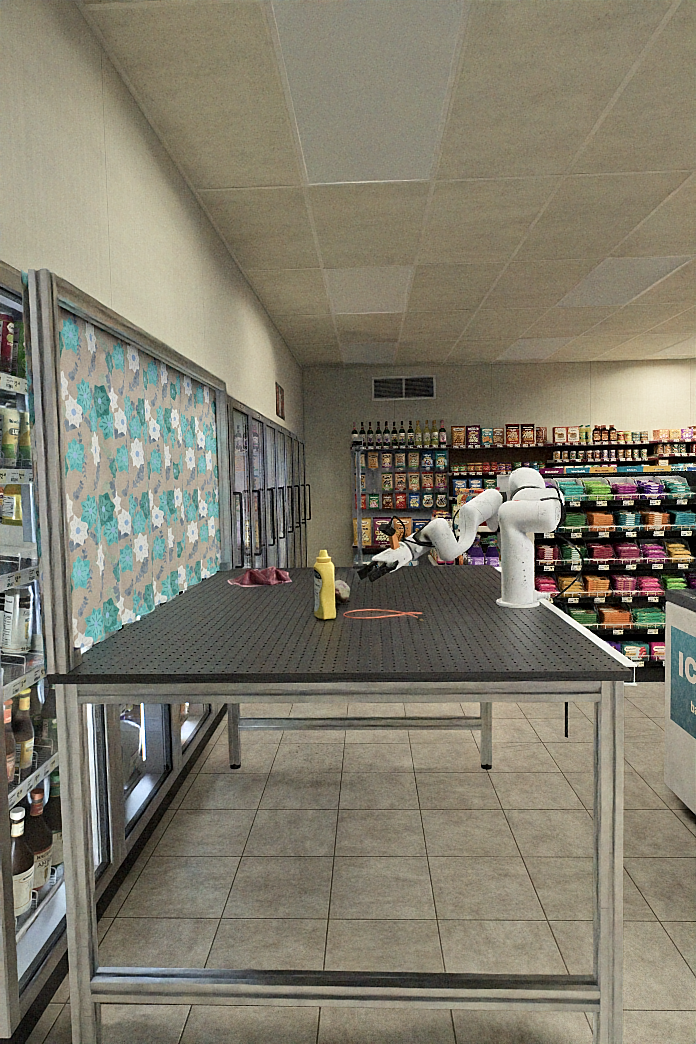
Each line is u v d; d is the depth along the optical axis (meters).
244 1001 1.391
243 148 2.743
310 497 8.375
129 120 2.311
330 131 2.617
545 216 3.537
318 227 3.622
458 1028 1.532
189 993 1.405
